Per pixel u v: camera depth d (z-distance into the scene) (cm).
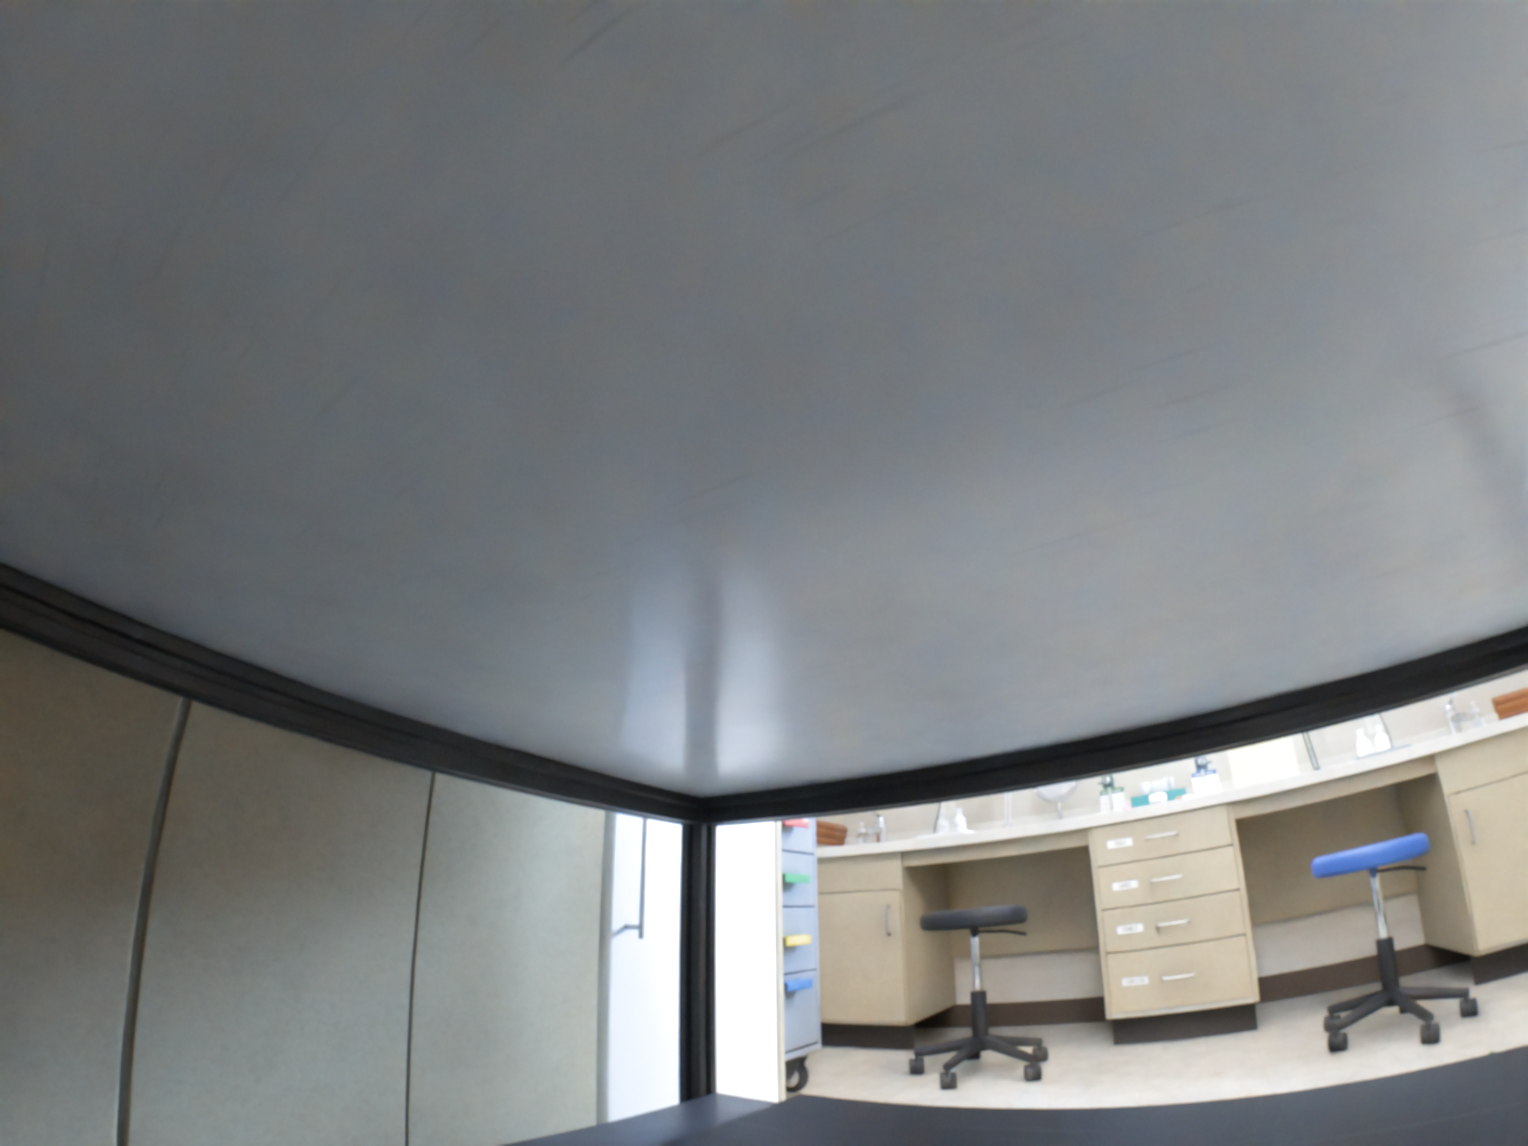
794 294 21.8
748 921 139.9
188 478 28.1
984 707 64.6
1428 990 118.9
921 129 16.5
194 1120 44.2
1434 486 31.3
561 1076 87.1
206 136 13.8
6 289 15.9
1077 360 24.4
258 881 60.7
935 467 30.6
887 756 81.9
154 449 25.8
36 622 36.3
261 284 18.9
